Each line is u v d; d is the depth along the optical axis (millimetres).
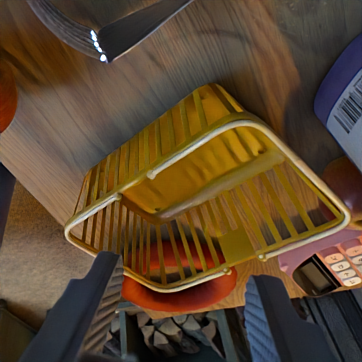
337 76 244
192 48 256
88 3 243
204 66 265
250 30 243
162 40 255
